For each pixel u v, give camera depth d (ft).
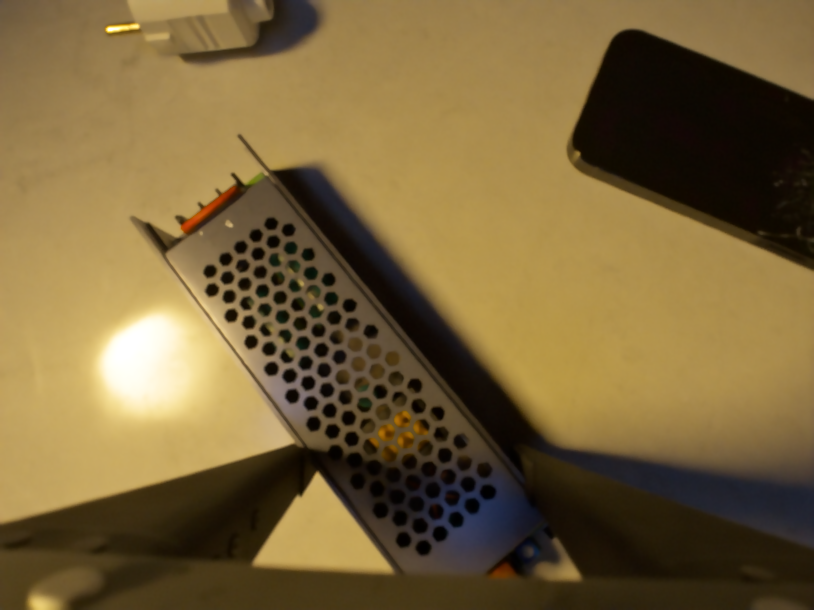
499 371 0.552
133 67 0.627
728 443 0.533
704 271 0.567
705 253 0.570
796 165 0.557
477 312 0.563
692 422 0.538
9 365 0.563
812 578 0.190
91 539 0.200
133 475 0.539
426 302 0.566
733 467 0.529
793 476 0.526
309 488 0.534
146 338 0.565
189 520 0.237
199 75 0.622
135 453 0.543
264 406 0.550
